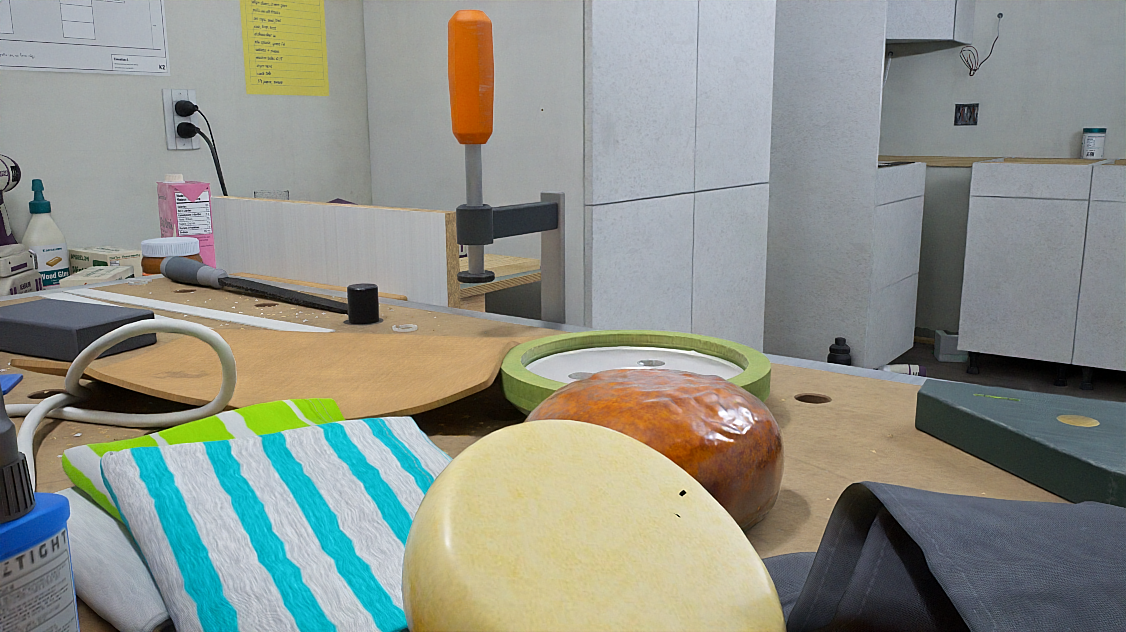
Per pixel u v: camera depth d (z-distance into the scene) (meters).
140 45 1.721
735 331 2.465
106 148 1.693
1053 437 0.415
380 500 0.347
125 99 1.711
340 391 0.555
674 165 2.103
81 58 1.638
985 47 4.168
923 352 4.281
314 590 0.301
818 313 3.455
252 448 0.363
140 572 0.307
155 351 0.656
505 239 2.000
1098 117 3.959
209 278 0.920
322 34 2.050
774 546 0.359
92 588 0.305
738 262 2.432
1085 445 0.404
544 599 0.222
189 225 1.443
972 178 3.702
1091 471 0.386
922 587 0.229
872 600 0.229
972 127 4.254
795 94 3.368
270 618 0.286
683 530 0.257
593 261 1.882
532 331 0.732
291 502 0.336
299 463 0.361
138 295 0.896
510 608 0.216
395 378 0.579
